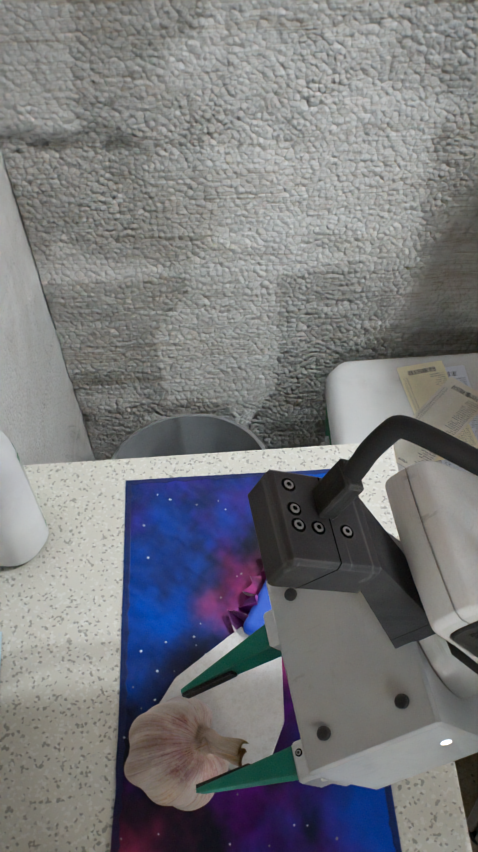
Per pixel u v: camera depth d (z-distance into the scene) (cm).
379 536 30.0
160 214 121.1
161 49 103.2
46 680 61.1
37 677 61.3
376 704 34.8
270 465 72.6
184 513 69.7
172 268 129.0
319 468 72.3
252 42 103.4
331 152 115.5
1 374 105.8
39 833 54.7
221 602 64.6
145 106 108.6
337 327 140.9
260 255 128.0
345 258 129.1
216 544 67.8
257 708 59.0
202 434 147.9
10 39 101.3
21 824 55.1
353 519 28.1
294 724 58.7
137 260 127.0
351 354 144.9
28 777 56.9
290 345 142.5
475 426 125.9
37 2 98.2
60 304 132.5
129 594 65.2
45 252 125.6
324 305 136.5
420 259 130.3
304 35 103.1
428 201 122.4
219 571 66.3
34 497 64.6
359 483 26.3
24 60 103.3
